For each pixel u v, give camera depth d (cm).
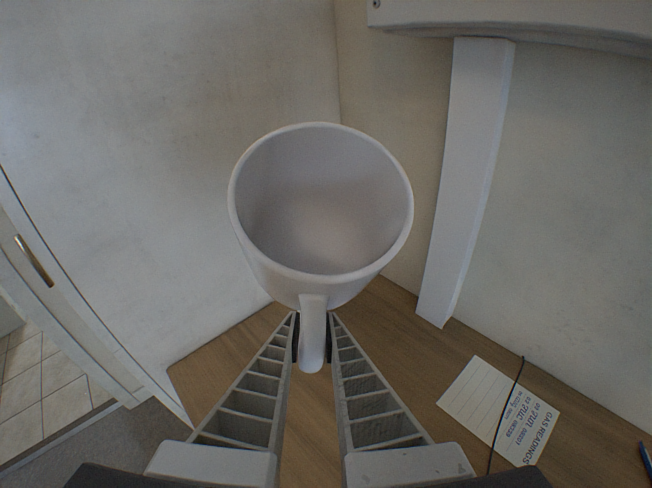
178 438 104.8
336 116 43.1
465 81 23.8
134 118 24.6
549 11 12.3
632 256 20.5
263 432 6.5
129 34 20.5
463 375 35.5
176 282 36.1
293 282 11.1
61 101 19.1
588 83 18.0
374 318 45.9
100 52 19.6
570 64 18.4
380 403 7.8
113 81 21.6
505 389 32.7
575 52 17.6
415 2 18.3
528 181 26.8
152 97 24.9
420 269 46.1
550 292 29.6
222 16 25.4
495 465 25.4
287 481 26.8
